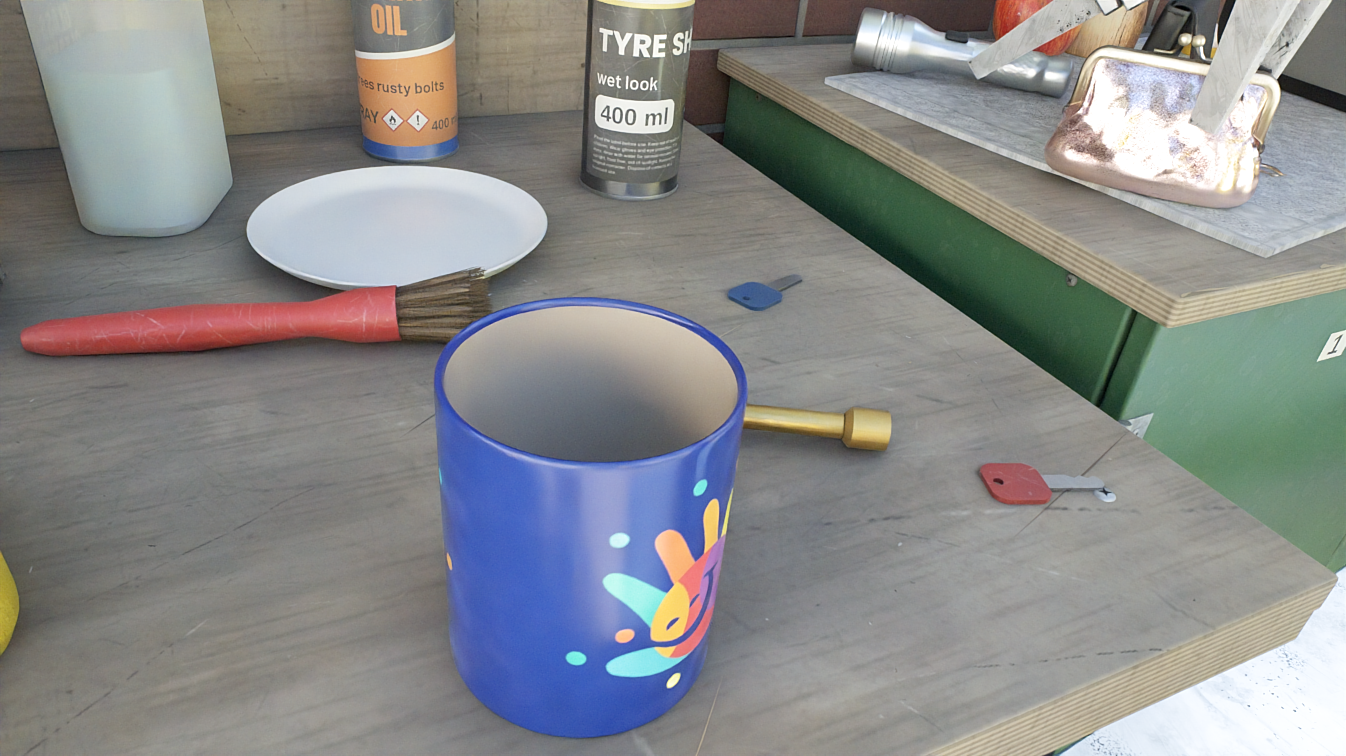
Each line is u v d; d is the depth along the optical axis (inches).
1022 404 17.18
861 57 29.07
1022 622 12.61
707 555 9.93
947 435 16.17
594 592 9.28
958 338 19.08
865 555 13.49
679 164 26.20
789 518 14.04
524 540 9.01
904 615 12.56
